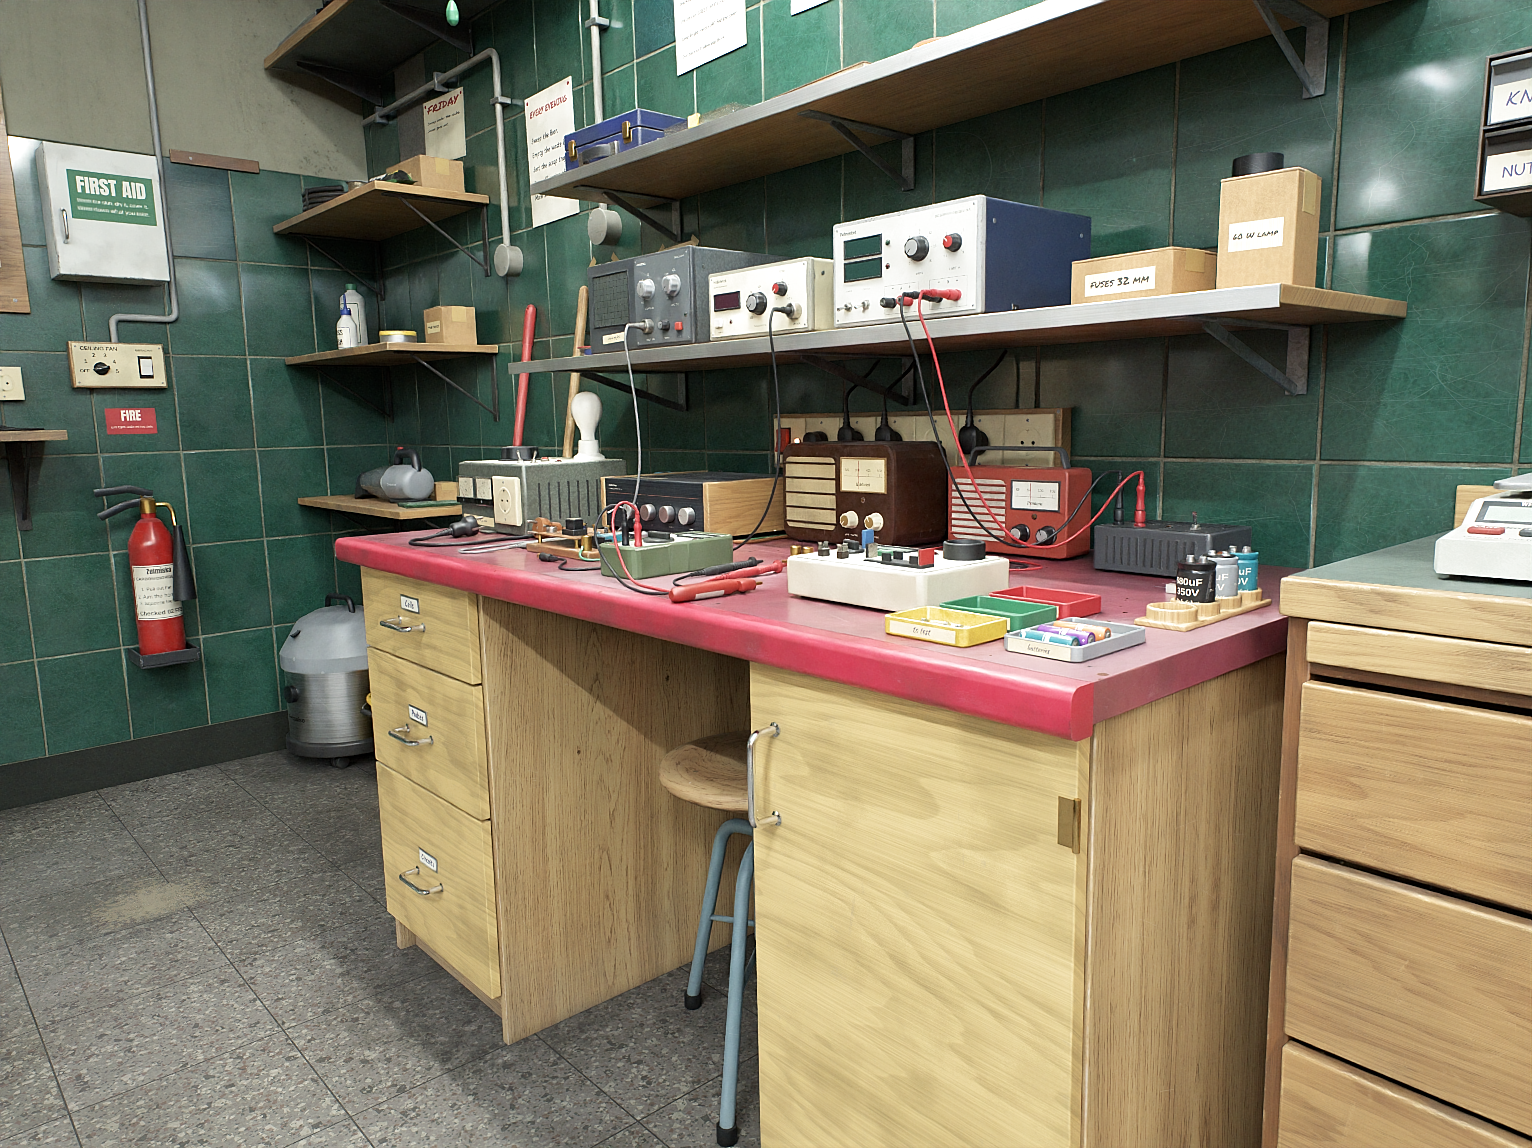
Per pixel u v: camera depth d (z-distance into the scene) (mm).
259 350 3107
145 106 2860
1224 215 1088
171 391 2966
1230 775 990
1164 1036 950
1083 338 1413
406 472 2835
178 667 3048
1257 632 975
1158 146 1386
